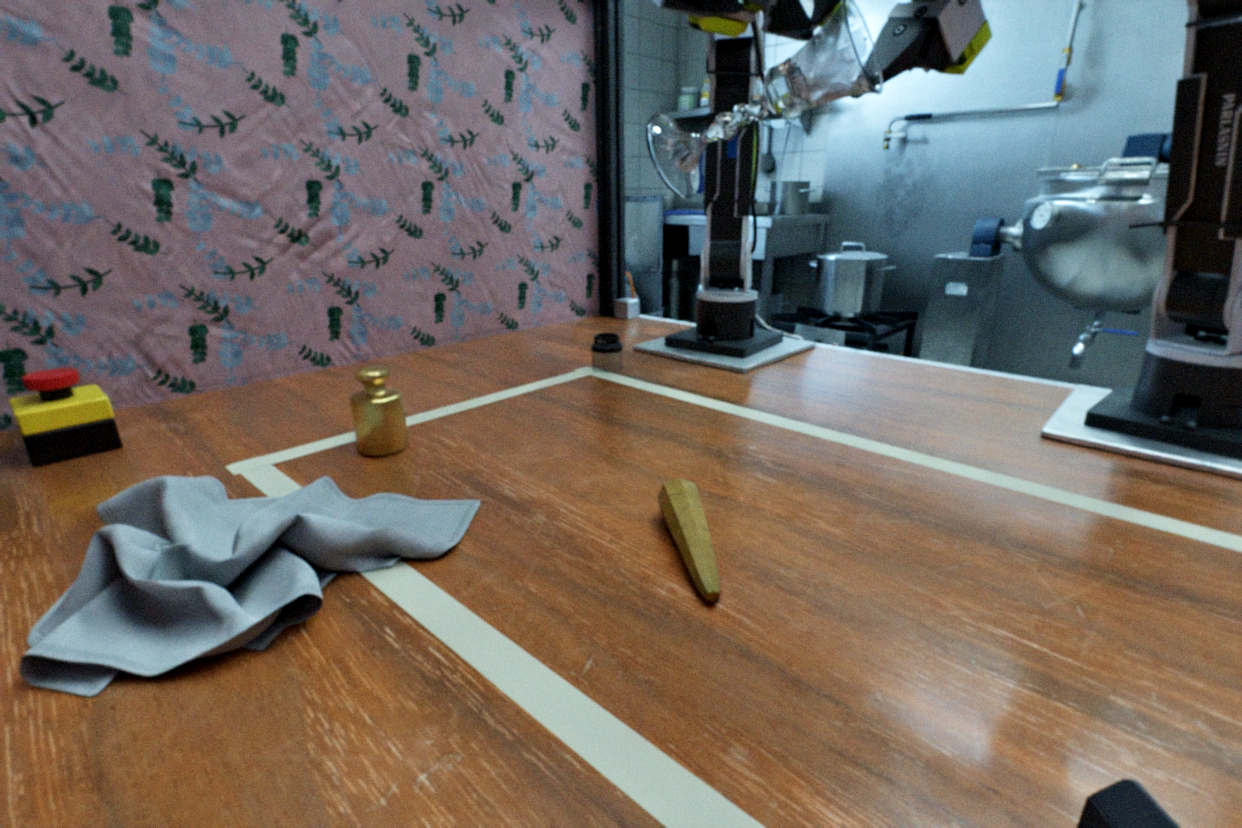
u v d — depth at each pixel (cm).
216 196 75.8
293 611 36.9
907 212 300.1
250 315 81.5
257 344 82.9
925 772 26.7
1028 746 27.9
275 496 51.8
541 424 67.6
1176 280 58.4
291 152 80.6
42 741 28.6
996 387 79.1
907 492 51.6
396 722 29.5
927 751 27.7
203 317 77.7
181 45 70.1
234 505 50.1
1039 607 37.2
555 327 117.1
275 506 44.7
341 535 39.4
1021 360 282.8
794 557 42.5
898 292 312.5
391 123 89.1
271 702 30.7
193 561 37.2
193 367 78.1
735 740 28.3
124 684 31.9
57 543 45.0
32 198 64.2
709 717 29.6
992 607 37.3
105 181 68.1
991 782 26.2
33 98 62.7
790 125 324.8
